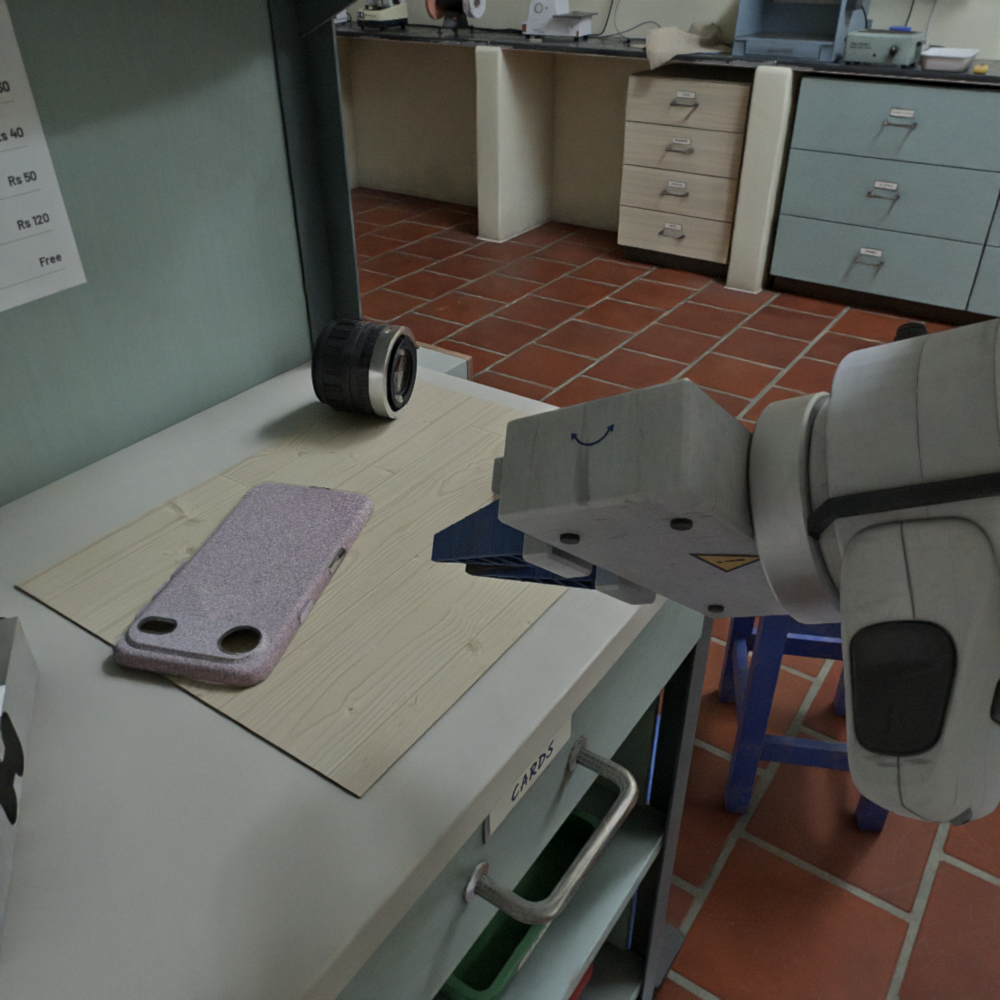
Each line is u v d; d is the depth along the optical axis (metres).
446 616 0.443
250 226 0.623
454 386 0.668
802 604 0.252
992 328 0.222
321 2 0.582
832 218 3.177
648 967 0.845
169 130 0.549
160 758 0.369
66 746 0.375
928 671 0.208
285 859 0.329
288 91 0.611
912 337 0.263
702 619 0.596
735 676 1.489
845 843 1.374
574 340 3.055
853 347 2.993
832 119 3.032
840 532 0.224
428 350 0.977
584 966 0.652
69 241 0.518
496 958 0.648
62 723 0.386
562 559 0.292
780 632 1.212
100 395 0.566
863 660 0.216
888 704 0.211
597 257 3.829
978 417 0.207
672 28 3.337
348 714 0.388
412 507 0.526
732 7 3.433
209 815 0.346
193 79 0.552
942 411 0.212
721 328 3.140
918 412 0.216
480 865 0.398
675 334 3.095
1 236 0.485
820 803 1.437
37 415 0.535
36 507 0.531
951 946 1.235
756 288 3.433
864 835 1.386
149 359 0.588
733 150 3.291
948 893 1.303
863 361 0.239
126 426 0.589
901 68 2.866
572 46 3.440
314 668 0.412
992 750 0.223
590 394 2.701
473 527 0.331
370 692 0.399
